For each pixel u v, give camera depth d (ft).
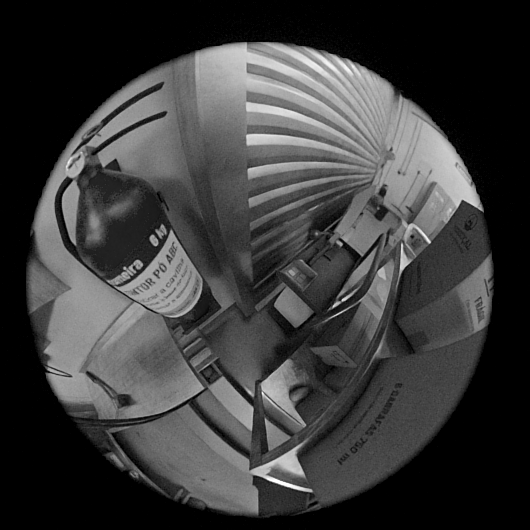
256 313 3.275
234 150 0.496
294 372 1.957
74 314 0.346
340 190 2.140
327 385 1.784
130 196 0.266
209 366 2.410
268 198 1.130
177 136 0.410
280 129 0.605
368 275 0.829
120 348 0.813
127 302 0.938
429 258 0.439
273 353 2.809
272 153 0.742
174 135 0.391
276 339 2.971
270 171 0.890
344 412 0.371
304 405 1.496
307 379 1.879
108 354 0.727
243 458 1.148
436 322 0.261
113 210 0.222
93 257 0.220
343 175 1.774
